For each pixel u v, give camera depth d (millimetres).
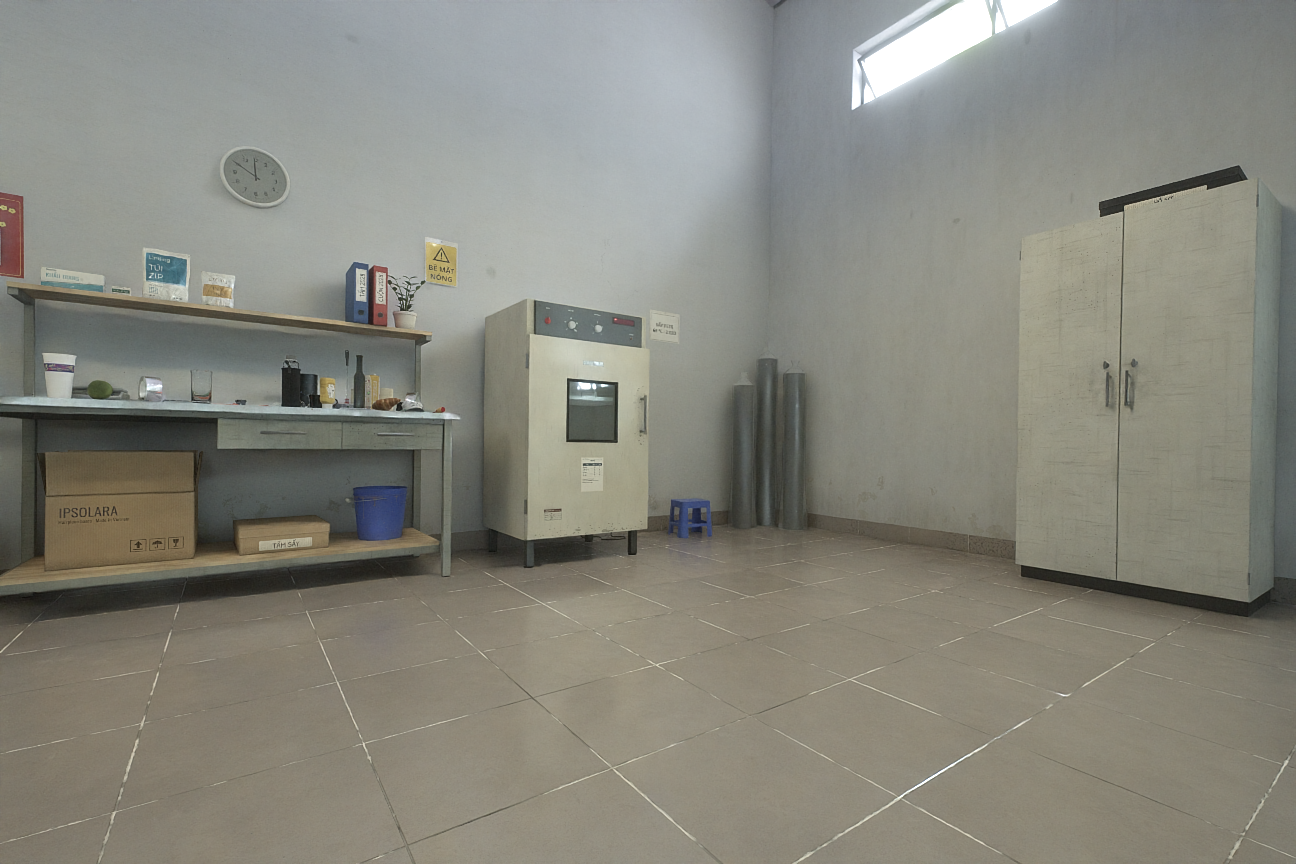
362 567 3235
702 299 4935
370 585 2845
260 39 3113
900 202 4349
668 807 1150
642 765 1297
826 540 4331
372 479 3452
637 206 4534
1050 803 1186
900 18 4366
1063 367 3031
